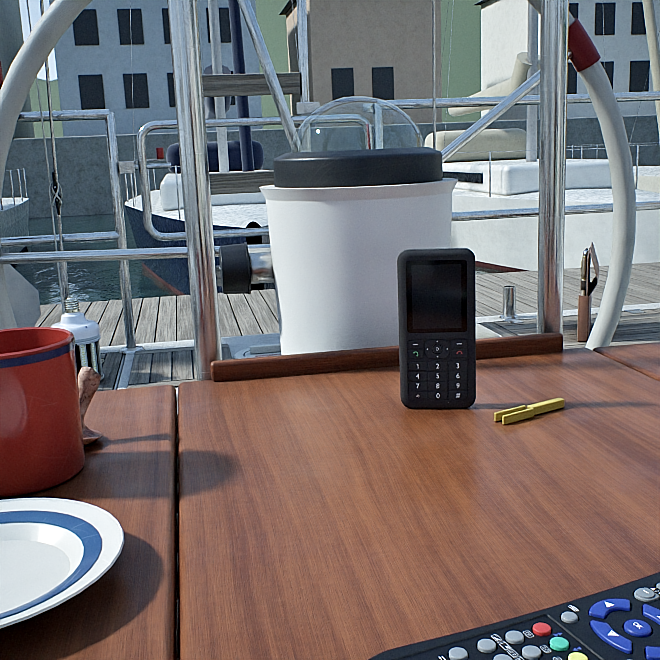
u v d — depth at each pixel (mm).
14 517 444
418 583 383
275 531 442
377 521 449
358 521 450
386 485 497
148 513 472
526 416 603
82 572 379
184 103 708
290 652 335
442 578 387
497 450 546
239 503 480
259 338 2228
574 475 500
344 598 373
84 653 340
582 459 524
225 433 602
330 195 769
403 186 768
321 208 778
